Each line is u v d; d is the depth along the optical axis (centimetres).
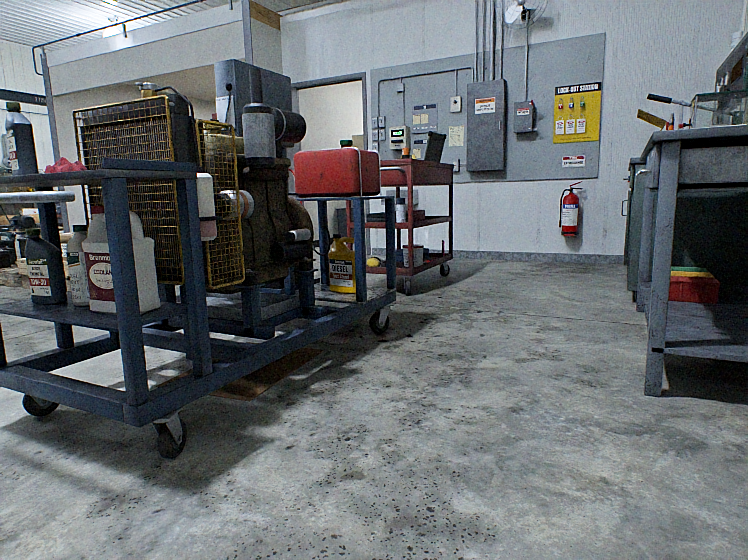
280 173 200.5
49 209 166.2
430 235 545.1
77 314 137.3
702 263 285.9
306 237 206.3
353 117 758.9
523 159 485.0
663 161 157.1
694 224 284.6
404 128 523.2
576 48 448.0
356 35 546.7
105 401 128.8
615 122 444.9
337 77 564.5
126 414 125.5
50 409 168.4
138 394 123.1
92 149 158.6
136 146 152.6
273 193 204.3
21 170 147.9
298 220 213.2
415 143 533.4
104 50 656.8
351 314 219.7
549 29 457.2
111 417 128.7
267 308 191.6
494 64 482.9
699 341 171.8
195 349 141.7
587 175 461.0
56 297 151.1
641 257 279.7
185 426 142.3
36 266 149.8
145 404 125.1
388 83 536.8
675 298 232.0
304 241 209.6
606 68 441.2
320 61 572.7
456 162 511.9
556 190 477.3
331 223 718.4
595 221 465.9
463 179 515.9
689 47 411.1
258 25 555.6
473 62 491.8
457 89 503.5
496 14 453.9
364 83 550.2
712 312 210.3
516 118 471.6
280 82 264.4
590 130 452.9
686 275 254.6
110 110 154.9
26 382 145.9
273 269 205.5
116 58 650.3
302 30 577.0
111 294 134.2
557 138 466.9
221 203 158.2
